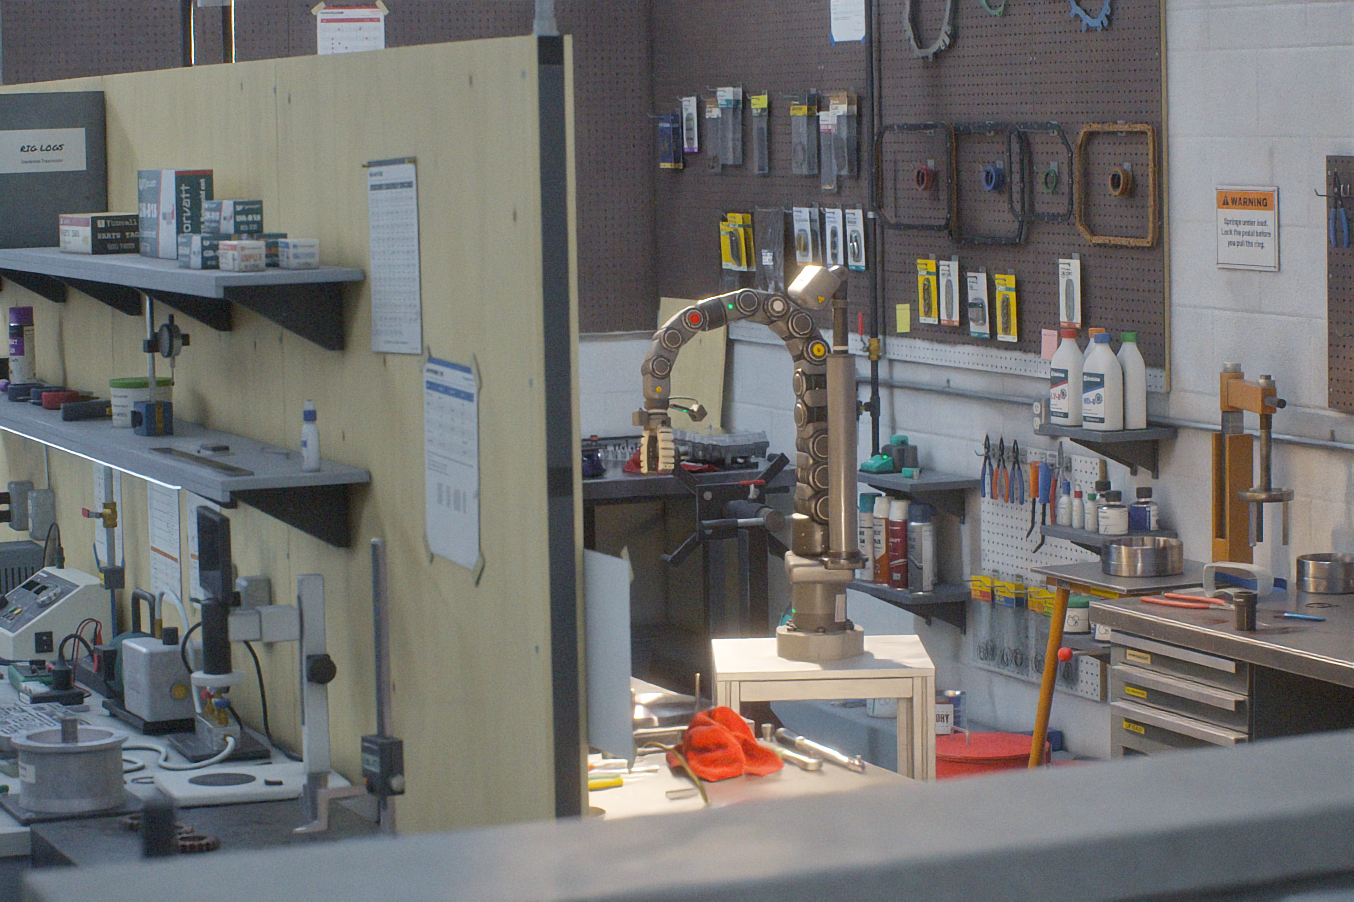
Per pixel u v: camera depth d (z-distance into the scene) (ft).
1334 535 24.518
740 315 20.142
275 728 18.282
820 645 20.219
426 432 15.690
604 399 35.496
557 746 14.567
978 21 28.820
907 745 21.091
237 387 18.548
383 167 16.038
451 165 15.188
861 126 30.976
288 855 7.147
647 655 32.463
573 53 34.936
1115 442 26.595
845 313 19.909
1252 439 24.898
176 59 33.265
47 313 22.711
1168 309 26.417
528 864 7.029
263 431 18.137
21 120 20.712
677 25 34.634
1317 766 7.865
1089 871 7.186
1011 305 28.498
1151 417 26.665
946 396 29.939
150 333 18.634
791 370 32.819
